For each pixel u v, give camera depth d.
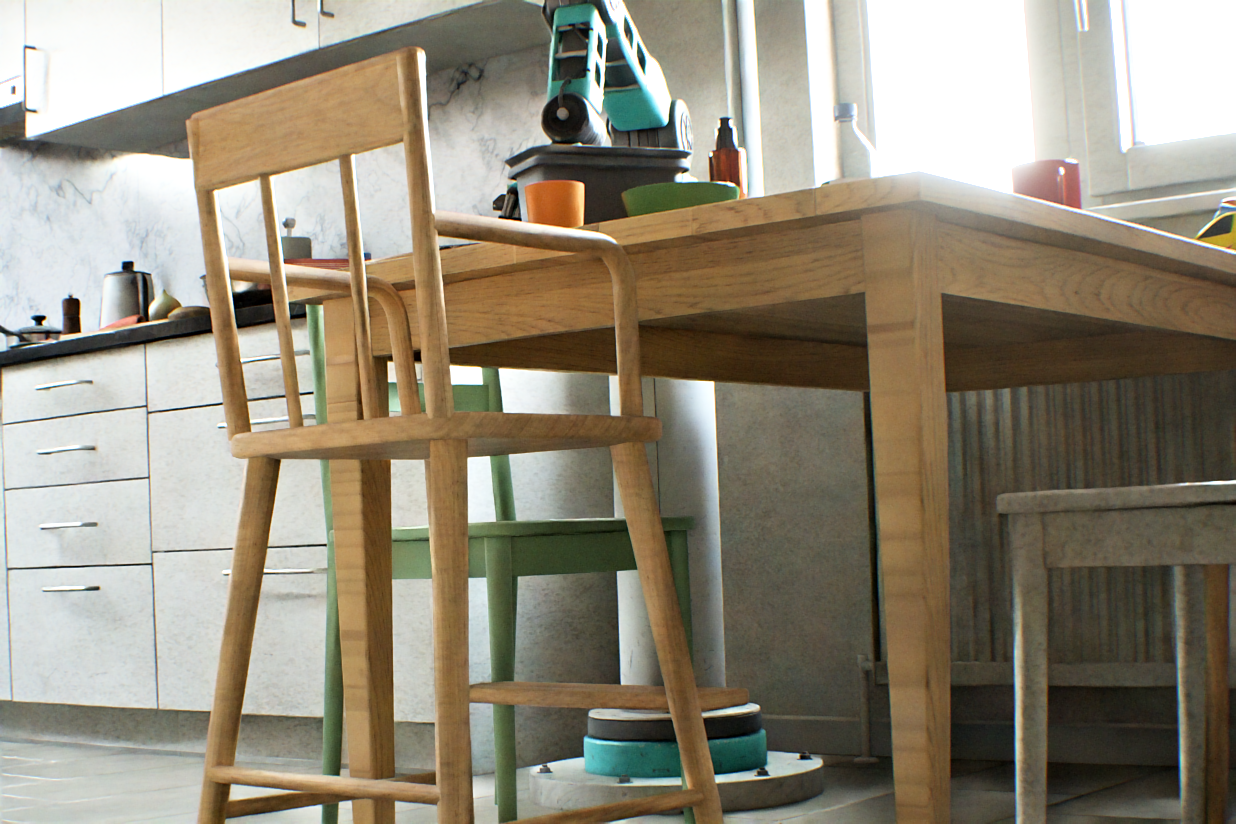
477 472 3.625
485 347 2.465
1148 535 1.798
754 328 2.796
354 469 2.280
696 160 3.874
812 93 3.693
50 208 5.326
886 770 3.392
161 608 4.077
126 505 4.152
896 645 1.802
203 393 3.975
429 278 1.755
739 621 3.822
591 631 3.849
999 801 2.931
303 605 3.780
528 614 3.714
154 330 4.049
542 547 2.700
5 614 4.469
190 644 4.014
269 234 1.908
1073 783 3.083
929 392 1.793
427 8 3.882
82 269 5.227
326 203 4.577
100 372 4.210
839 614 3.666
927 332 1.795
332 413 2.303
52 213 5.320
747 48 3.275
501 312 2.145
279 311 1.911
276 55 4.188
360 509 2.277
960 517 3.351
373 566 2.287
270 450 1.928
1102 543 1.834
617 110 3.085
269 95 1.887
